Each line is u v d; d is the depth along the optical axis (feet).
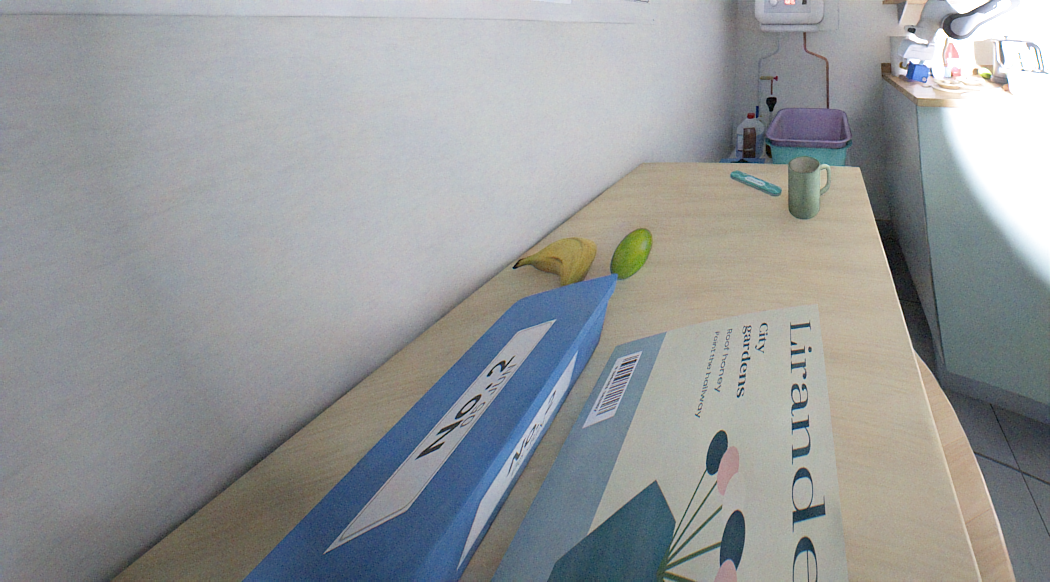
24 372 1.009
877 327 1.256
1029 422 3.022
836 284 1.417
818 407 1.041
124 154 1.021
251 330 1.188
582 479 0.980
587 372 1.189
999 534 1.556
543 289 1.518
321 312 1.276
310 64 1.177
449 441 0.955
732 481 0.937
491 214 1.631
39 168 0.973
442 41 1.415
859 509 0.912
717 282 1.438
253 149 1.126
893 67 4.757
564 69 1.927
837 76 5.214
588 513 0.935
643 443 1.010
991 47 5.050
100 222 1.018
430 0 1.342
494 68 1.580
